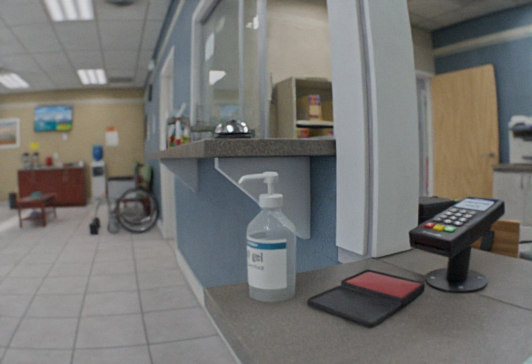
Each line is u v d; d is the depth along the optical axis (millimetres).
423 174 6061
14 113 6371
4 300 1863
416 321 366
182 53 2593
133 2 3235
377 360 294
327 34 3378
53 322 1713
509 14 2842
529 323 293
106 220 5270
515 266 490
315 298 456
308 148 719
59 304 1988
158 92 4382
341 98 703
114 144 7425
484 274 482
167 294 2361
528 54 2728
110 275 2693
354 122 668
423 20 3687
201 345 1660
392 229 652
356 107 659
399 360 288
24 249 3234
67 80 6114
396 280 477
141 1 3195
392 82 637
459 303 394
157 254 3412
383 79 627
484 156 3341
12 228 4262
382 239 642
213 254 1842
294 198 848
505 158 3194
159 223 4637
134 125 7592
